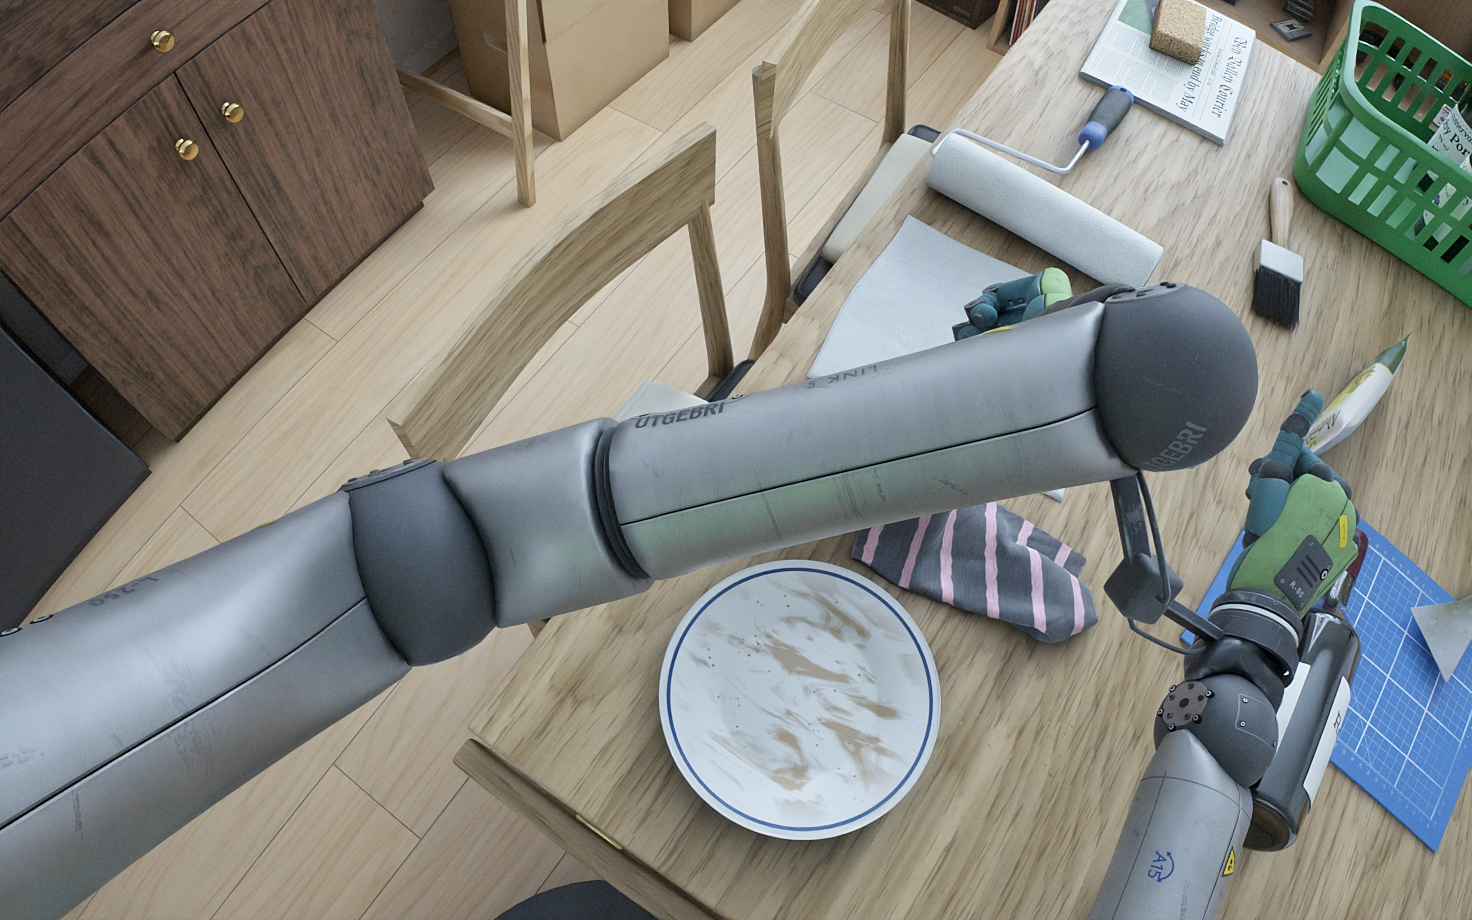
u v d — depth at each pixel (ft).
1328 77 2.894
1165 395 0.936
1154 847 1.331
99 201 3.542
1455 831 1.821
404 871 3.975
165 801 0.735
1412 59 5.442
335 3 4.106
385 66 4.671
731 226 5.864
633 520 1.114
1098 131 2.784
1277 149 2.952
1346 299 2.621
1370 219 2.690
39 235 3.335
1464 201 2.465
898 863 1.834
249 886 3.888
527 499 1.126
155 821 0.727
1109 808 1.887
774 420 1.085
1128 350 0.958
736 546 1.131
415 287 5.578
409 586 1.117
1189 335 0.927
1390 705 1.979
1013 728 1.974
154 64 3.404
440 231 5.803
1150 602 1.176
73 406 3.975
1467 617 2.058
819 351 2.442
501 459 1.171
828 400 1.073
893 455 1.033
